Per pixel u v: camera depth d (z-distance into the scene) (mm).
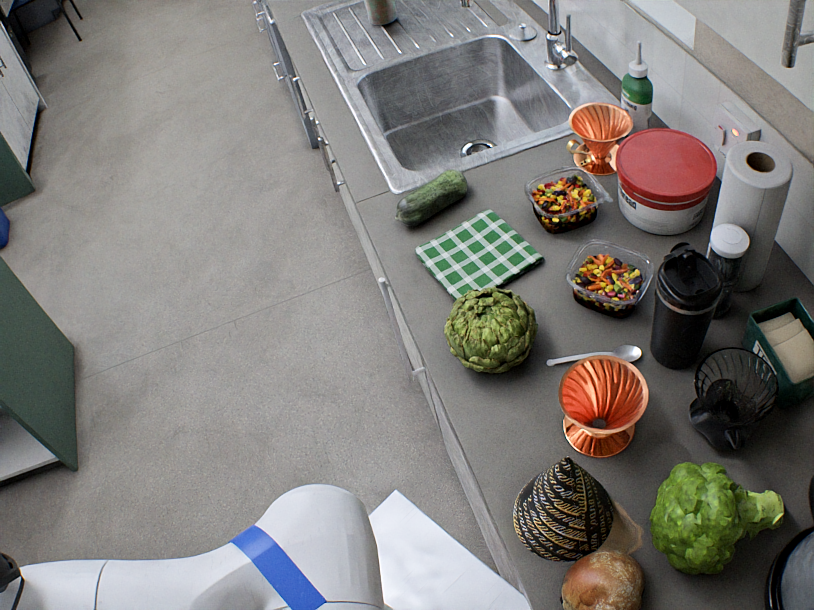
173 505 1958
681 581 772
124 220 2839
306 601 538
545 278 1105
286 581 547
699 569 722
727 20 558
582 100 1374
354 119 1460
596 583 738
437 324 1085
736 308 1003
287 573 551
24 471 2011
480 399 989
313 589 545
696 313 843
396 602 899
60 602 504
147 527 1923
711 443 878
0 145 2893
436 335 1073
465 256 1153
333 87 1556
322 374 2169
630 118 1188
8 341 1915
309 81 1591
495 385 999
